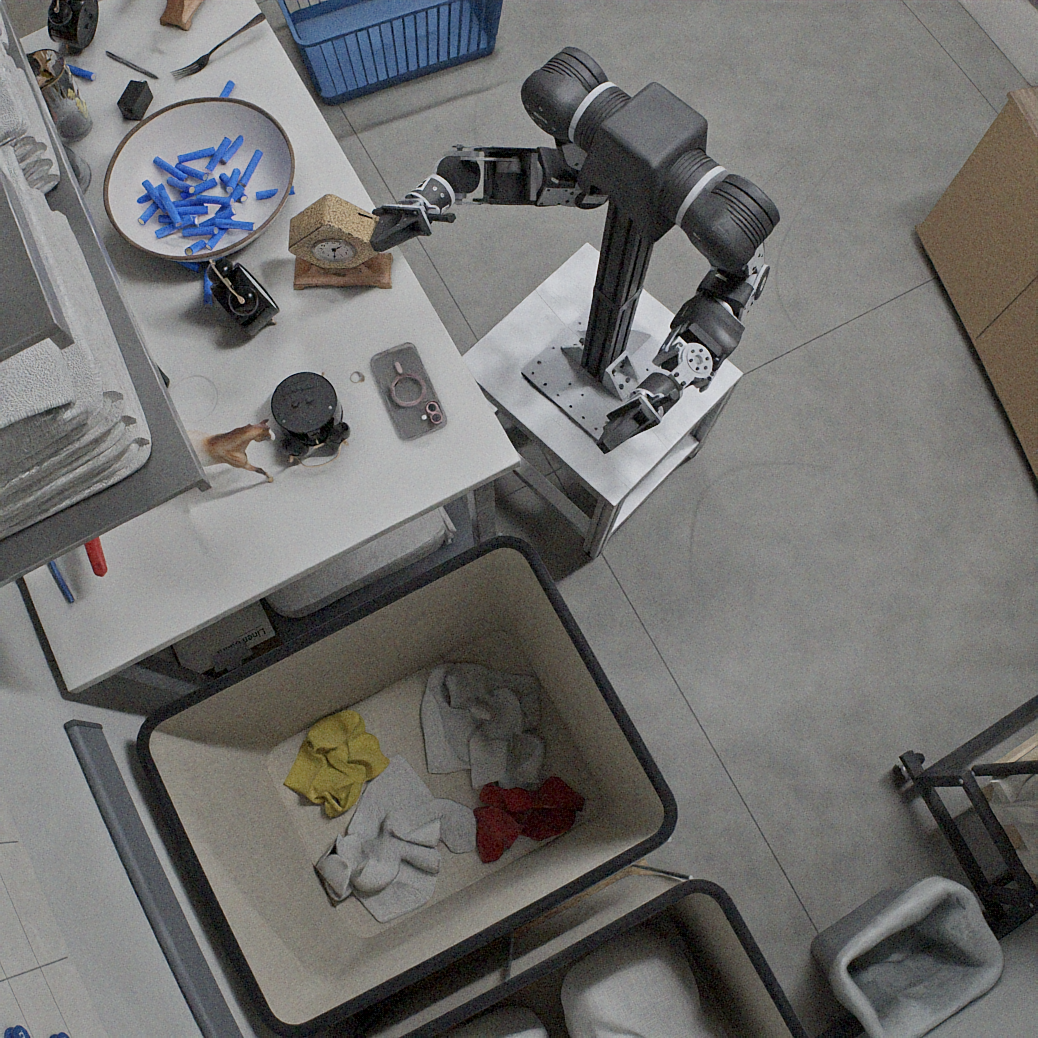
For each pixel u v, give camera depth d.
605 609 2.296
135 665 1.487
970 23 2.804
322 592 2.011
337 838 1.968
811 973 2.074
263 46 1.637
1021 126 1.975
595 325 1.765
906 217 2.598
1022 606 2.304
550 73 1.253
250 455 1.430
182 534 1.397
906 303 2.525
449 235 2.562
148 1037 1.054
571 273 2.006
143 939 1.192
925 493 2.381
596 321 1.748
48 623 1.359
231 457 1.313
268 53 1.632
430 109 2.674
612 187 1.289
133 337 0.989
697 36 2.759
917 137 2.674
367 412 1.450
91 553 1.310
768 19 2.784
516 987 1.355
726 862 2.141
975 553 2.340
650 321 1.977
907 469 2.398
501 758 2.040
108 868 1.207
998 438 2.423
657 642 2.276
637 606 2.298
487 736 2.072
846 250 2.565
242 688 1.557
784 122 2.678
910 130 2.681
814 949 2.051
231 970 1.431
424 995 1.760
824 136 2.667
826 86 2.717
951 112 2.703
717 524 2.354
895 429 2.426
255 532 1.398
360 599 2.074
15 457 0.810
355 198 1.550
